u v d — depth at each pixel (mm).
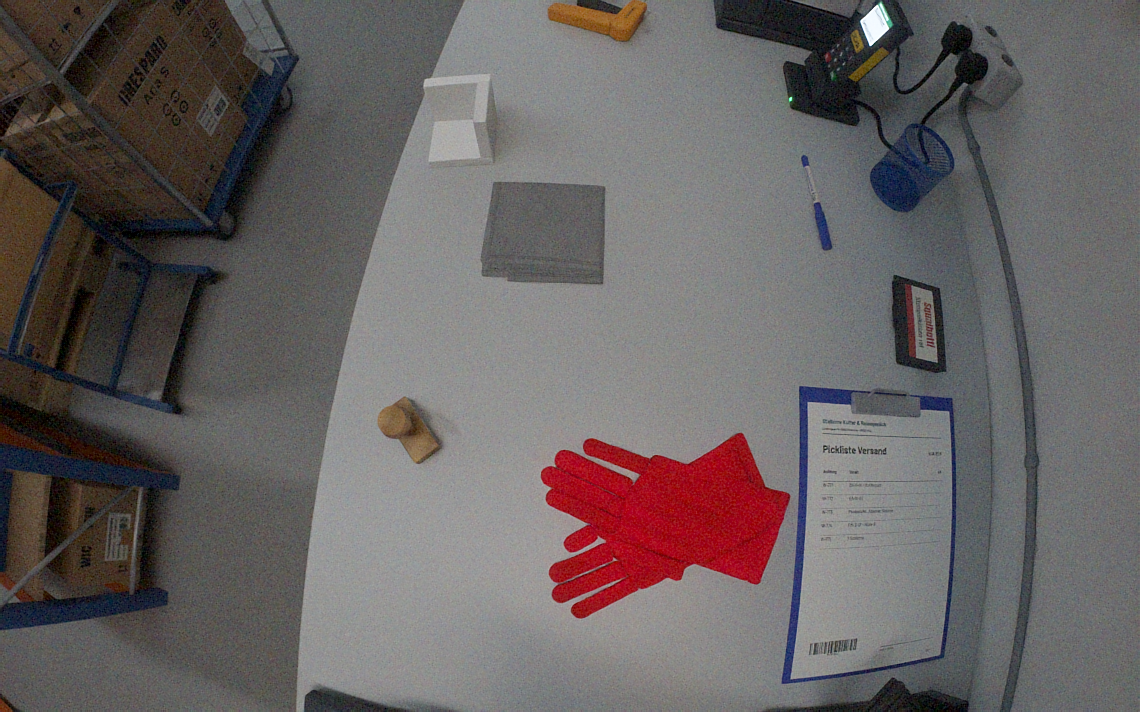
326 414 1350
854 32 508
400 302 524
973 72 446
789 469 476
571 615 437
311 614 430
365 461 477
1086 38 277
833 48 553
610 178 569
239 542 1236
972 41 447
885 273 540
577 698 413
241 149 1409
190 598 1175
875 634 419
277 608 1186
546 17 658
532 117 596
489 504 467
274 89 1488
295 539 1247
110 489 1025
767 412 492
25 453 678
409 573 446
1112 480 283
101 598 892
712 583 445
